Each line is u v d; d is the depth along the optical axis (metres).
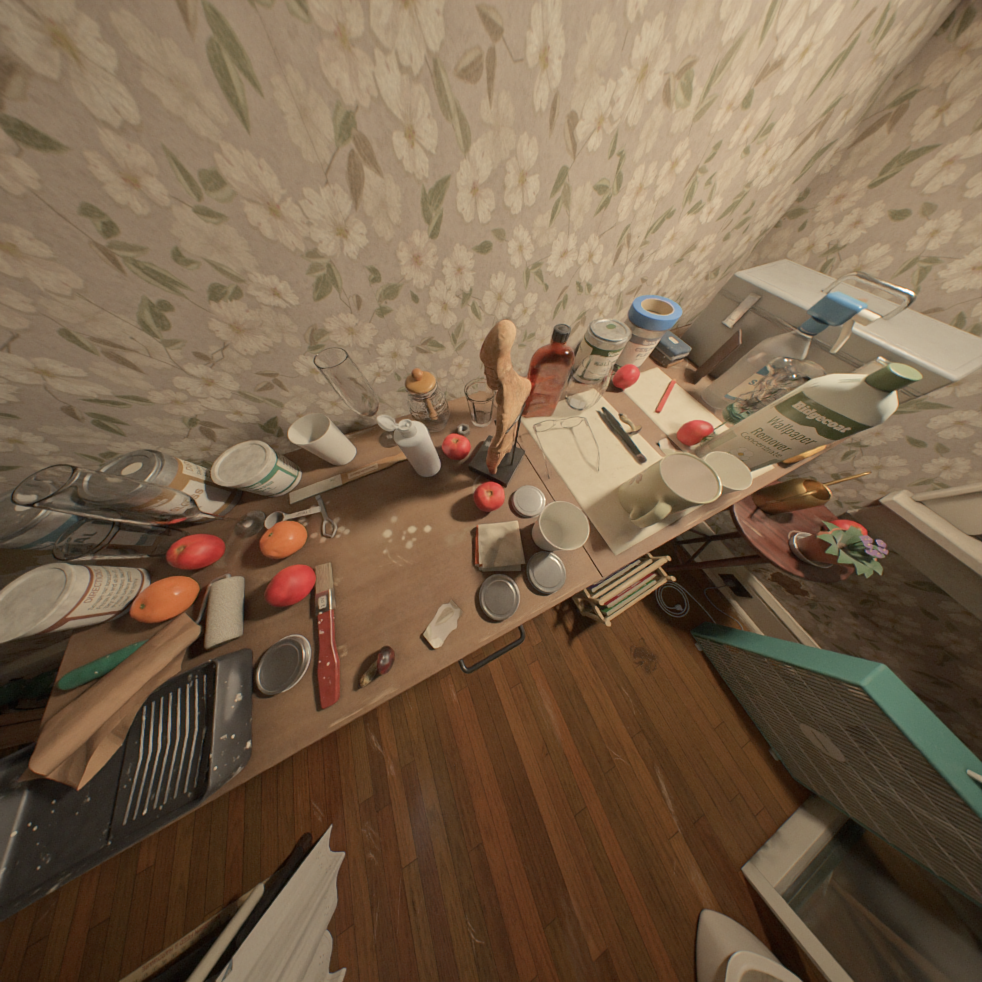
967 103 0.365
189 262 0.253
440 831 0.738
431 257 0.339
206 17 0.167
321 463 0.482
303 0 0.175
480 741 0.835
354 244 0.295
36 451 0.337
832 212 0.499
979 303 0.409
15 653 0.765
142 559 0.390
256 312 0.310
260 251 0.268
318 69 0.197
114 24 0.158
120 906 0.672
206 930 0.651
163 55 0.171
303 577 0.340
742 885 0.693
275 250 0.272
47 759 0.222
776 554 0.586
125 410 0.340
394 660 0.327
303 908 0.596
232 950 0.640
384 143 0.242
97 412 0.329
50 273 0.225
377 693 0.310
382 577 0.378
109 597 0.329
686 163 0.375
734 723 0.860
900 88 0.401
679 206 0.431
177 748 0.268
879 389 0.278
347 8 0.183
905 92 0.399
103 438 0.358
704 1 0.250
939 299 0.436
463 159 0.273
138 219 0.220
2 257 0.208
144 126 0.188
